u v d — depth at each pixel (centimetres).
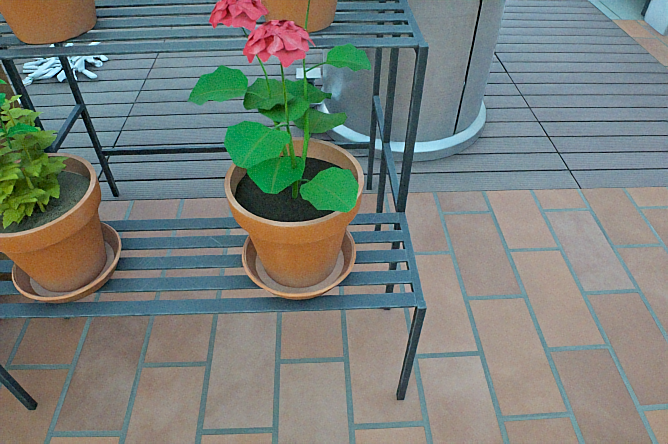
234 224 71.2
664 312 90.8
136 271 98.1
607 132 135.1
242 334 87.7
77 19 56.3
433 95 113.8
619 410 77.0
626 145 130.6
